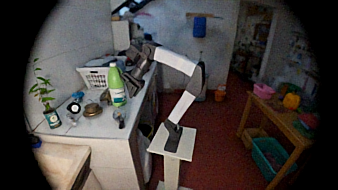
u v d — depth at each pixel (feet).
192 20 8.350
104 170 2.648
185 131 2.687
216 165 5.124
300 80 8.408
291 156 3.214
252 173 4.746
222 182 4.490
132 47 1.908
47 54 2.555
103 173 2.704
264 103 4.557
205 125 7.307
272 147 5.343
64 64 3.158
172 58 1.744
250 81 13.793
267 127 7.173
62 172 2.135
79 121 2.562
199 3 7.865
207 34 8.777
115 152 2.366
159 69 9.870
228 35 8.811
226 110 8.695
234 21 8.373
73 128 2.368
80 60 3.838
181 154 2.193
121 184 2.919
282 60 9.643
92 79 3.712
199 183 4.477
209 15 8.159
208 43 9.061
